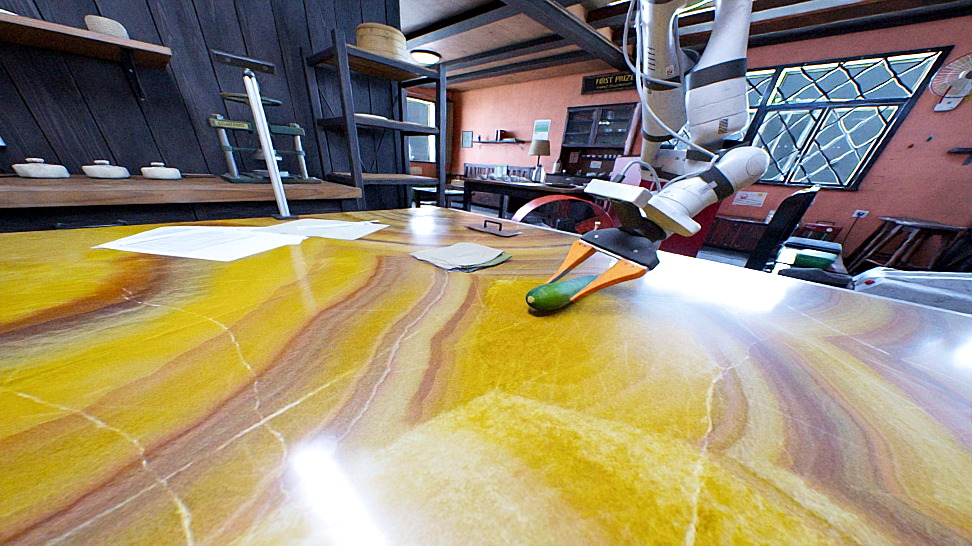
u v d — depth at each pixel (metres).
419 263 0.637
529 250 0.791
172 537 0.168
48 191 0.733
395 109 1.744
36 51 0.941
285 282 0.503
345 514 0.184
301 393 0.274
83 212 0.804
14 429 0.224
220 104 1.260
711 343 0.401
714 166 0.432
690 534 0.185
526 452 0.231
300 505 0.187
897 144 2.709
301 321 0.391
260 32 1.252
